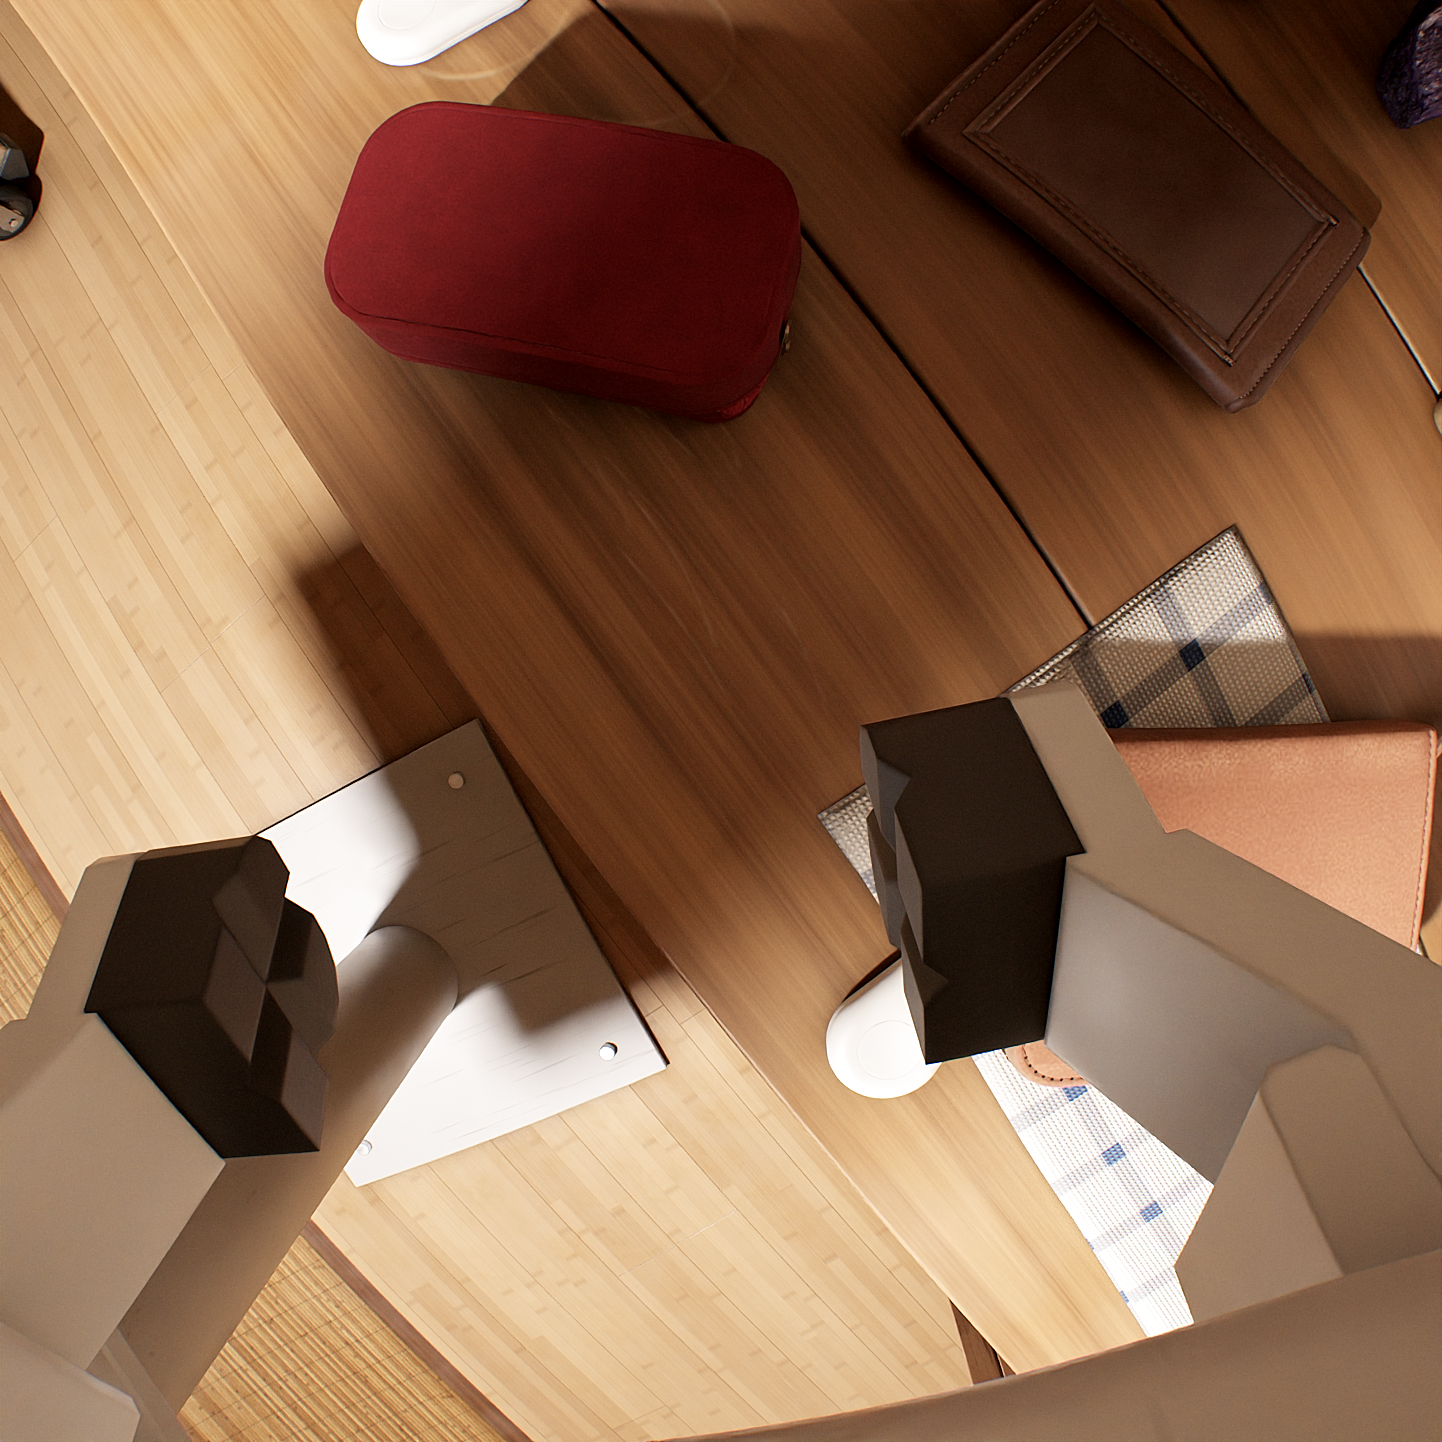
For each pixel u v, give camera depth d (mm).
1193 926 50
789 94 256
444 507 268
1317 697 265
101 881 67
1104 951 57
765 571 267
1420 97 235
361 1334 1263
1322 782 240
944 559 266
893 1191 280
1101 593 265
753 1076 1210
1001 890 58
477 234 218
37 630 1192
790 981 276
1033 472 263
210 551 1177
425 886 1189
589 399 265
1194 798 242
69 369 1163
